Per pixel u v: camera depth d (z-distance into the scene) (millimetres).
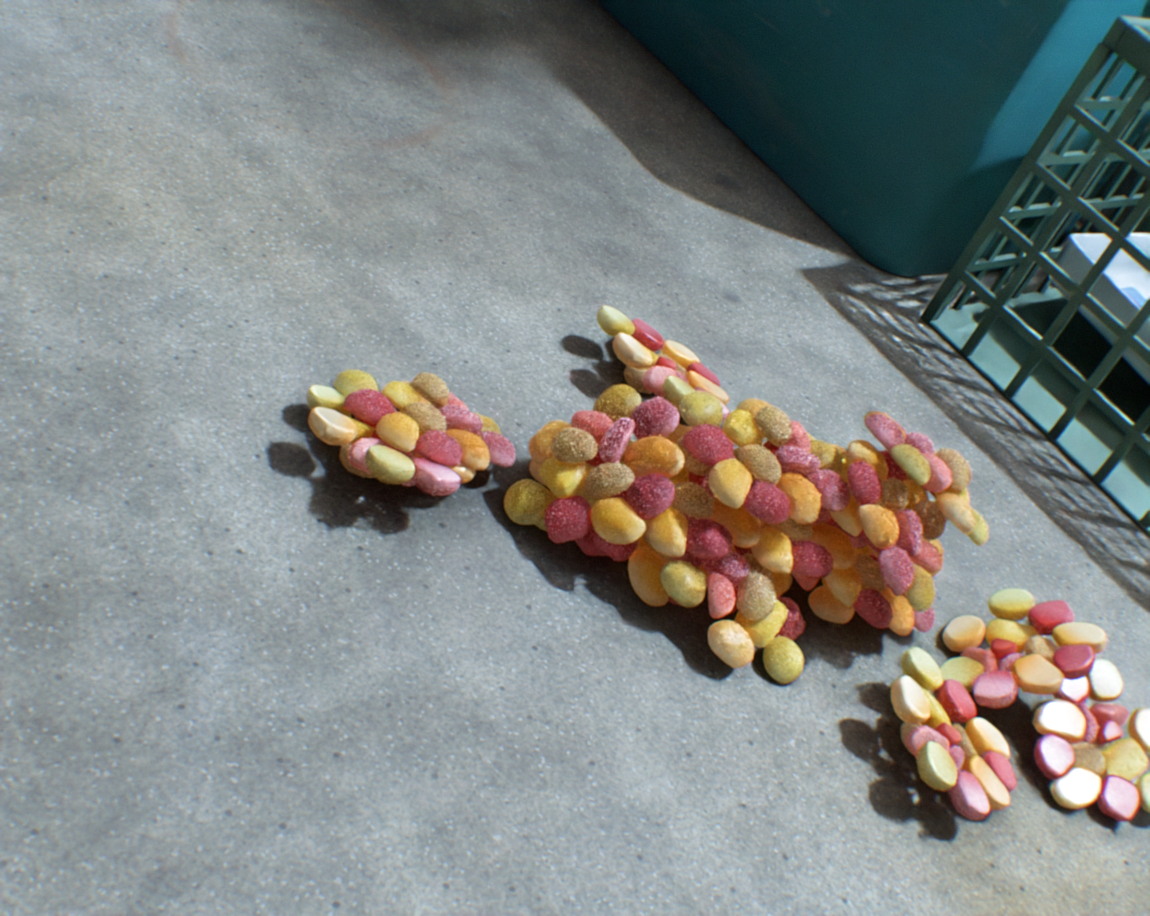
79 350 761
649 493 766
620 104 1247
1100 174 1197
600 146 1173
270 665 662
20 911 525
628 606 788
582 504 780
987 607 921
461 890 614
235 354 810
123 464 715
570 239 1046
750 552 819
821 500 798
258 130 989
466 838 635
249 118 996
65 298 786
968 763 770
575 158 1141
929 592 802
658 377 911
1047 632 857
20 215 822
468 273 962
